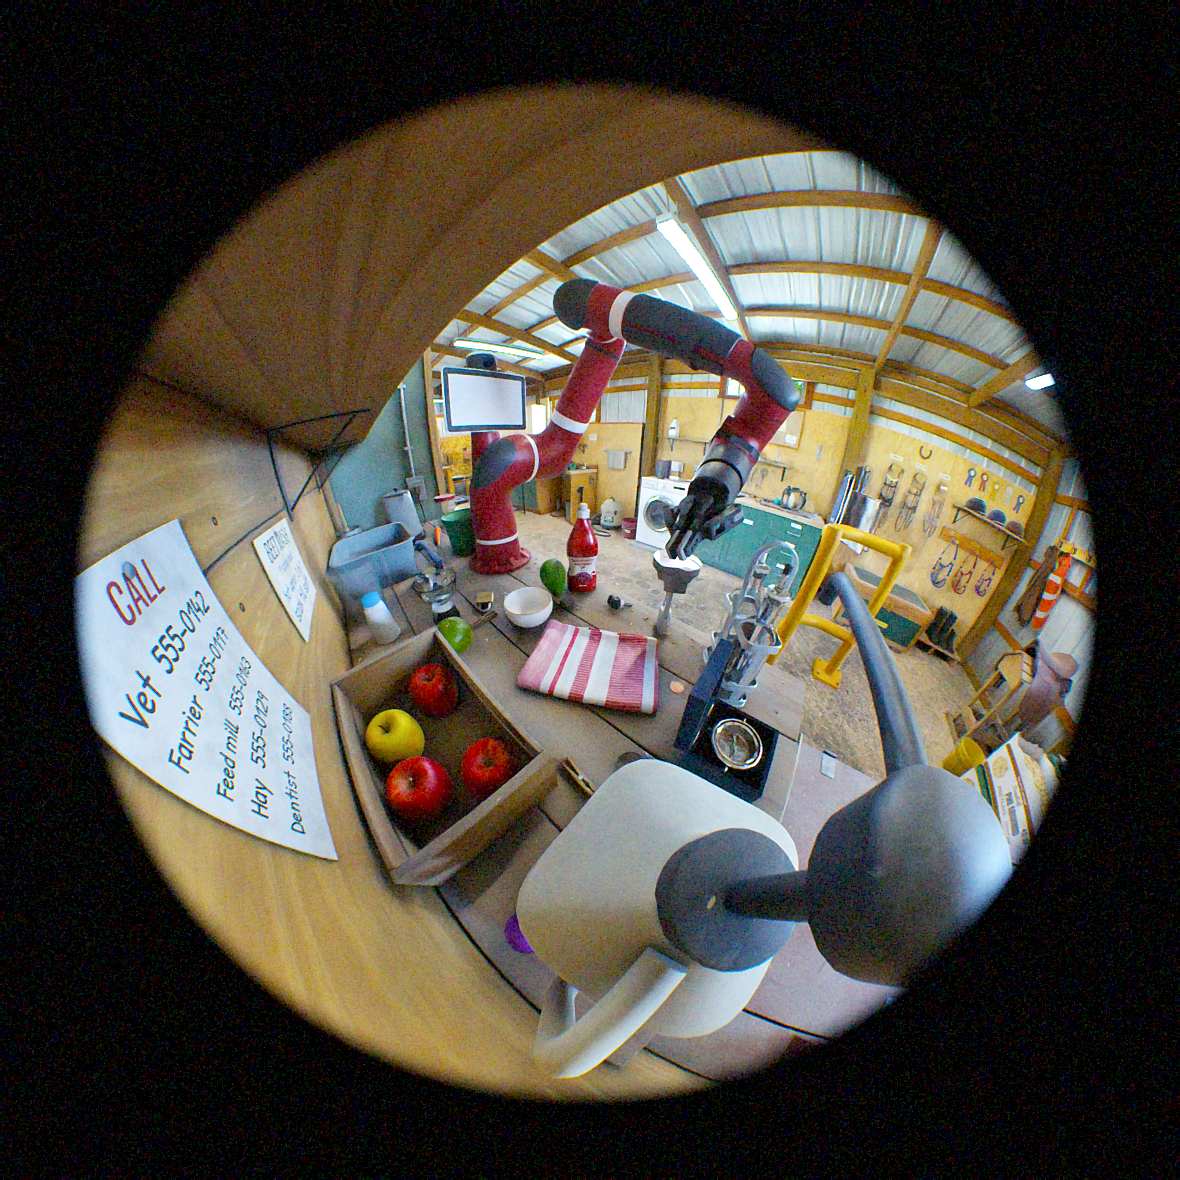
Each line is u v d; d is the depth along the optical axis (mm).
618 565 2808
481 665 440
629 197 540
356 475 874
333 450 752
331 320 76
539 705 377
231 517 122
